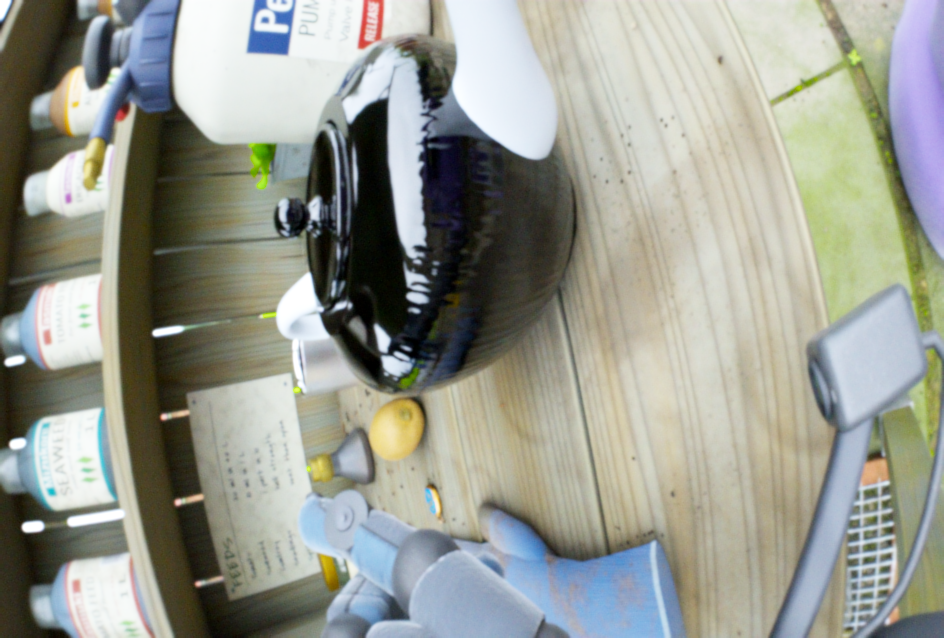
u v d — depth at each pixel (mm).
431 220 104
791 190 108
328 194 121
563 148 185
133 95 155
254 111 210
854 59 542
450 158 104
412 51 110
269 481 471
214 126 201
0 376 154
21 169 194
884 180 540
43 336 192
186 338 424
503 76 96
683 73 132
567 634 81
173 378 401
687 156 137
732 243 128
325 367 248
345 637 76
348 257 113
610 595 167
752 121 115
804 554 56
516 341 157
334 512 108
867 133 554
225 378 457
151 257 385
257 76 194
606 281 174
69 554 216
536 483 223
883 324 51
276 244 543
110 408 216
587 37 165
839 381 56
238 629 381
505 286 126
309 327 217
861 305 59
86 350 248
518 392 228
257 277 515
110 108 127
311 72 217
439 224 105
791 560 112
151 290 381
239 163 514
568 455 201
